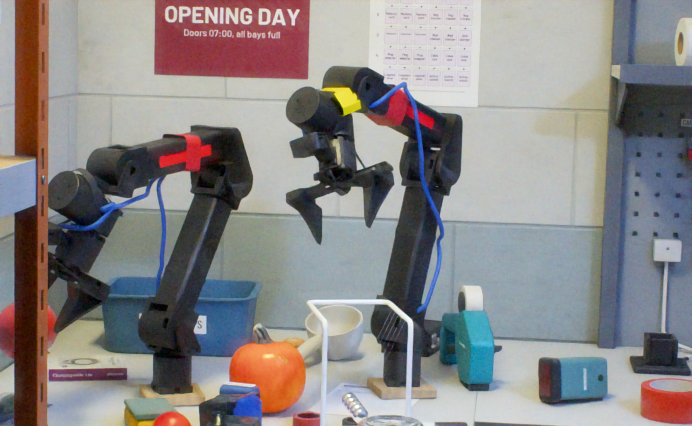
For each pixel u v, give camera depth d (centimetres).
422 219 258.2
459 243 308.2
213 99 309.9
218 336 285.7
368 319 311.9
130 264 315.7
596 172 303.8
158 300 250.0
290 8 306.1
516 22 302.0
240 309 284.9
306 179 309.9
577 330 307.8
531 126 304.1
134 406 234.5
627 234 303.2
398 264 258.9
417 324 257.2
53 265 233.5
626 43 296.0
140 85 311.1
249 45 307.8
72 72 308.5
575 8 300.5
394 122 249.9
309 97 236.4
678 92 299.0
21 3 165.8
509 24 302.2
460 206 307.3
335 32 305.9
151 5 309.0
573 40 301.3
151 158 240.6
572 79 302.2
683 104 299.2
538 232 306.4
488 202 306.7
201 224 253.2
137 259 315.4
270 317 314.0
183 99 310.6
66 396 254.5
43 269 167.4
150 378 268.5
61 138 302.7
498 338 309.6
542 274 307.2
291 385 243.5
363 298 311.5
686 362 287.5
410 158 261.5
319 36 306.3
